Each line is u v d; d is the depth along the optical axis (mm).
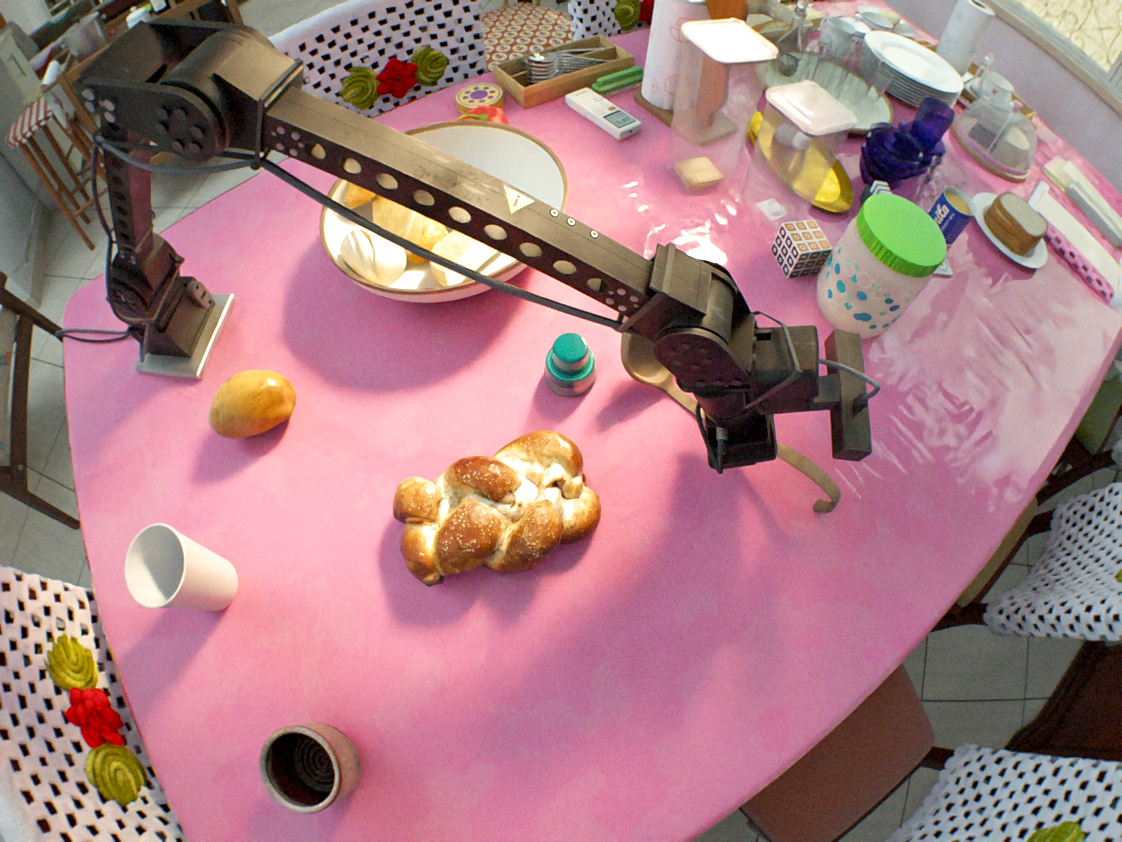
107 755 417
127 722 495
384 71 883
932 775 1043
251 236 766
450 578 555
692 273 385
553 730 490
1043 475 579
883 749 704
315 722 455
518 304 700
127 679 469
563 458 557
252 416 572
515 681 511
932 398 646
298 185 329
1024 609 668
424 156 323
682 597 547
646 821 440
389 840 433
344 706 494
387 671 512
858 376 430
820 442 620
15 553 1252
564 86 885
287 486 595
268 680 500
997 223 766
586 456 613
